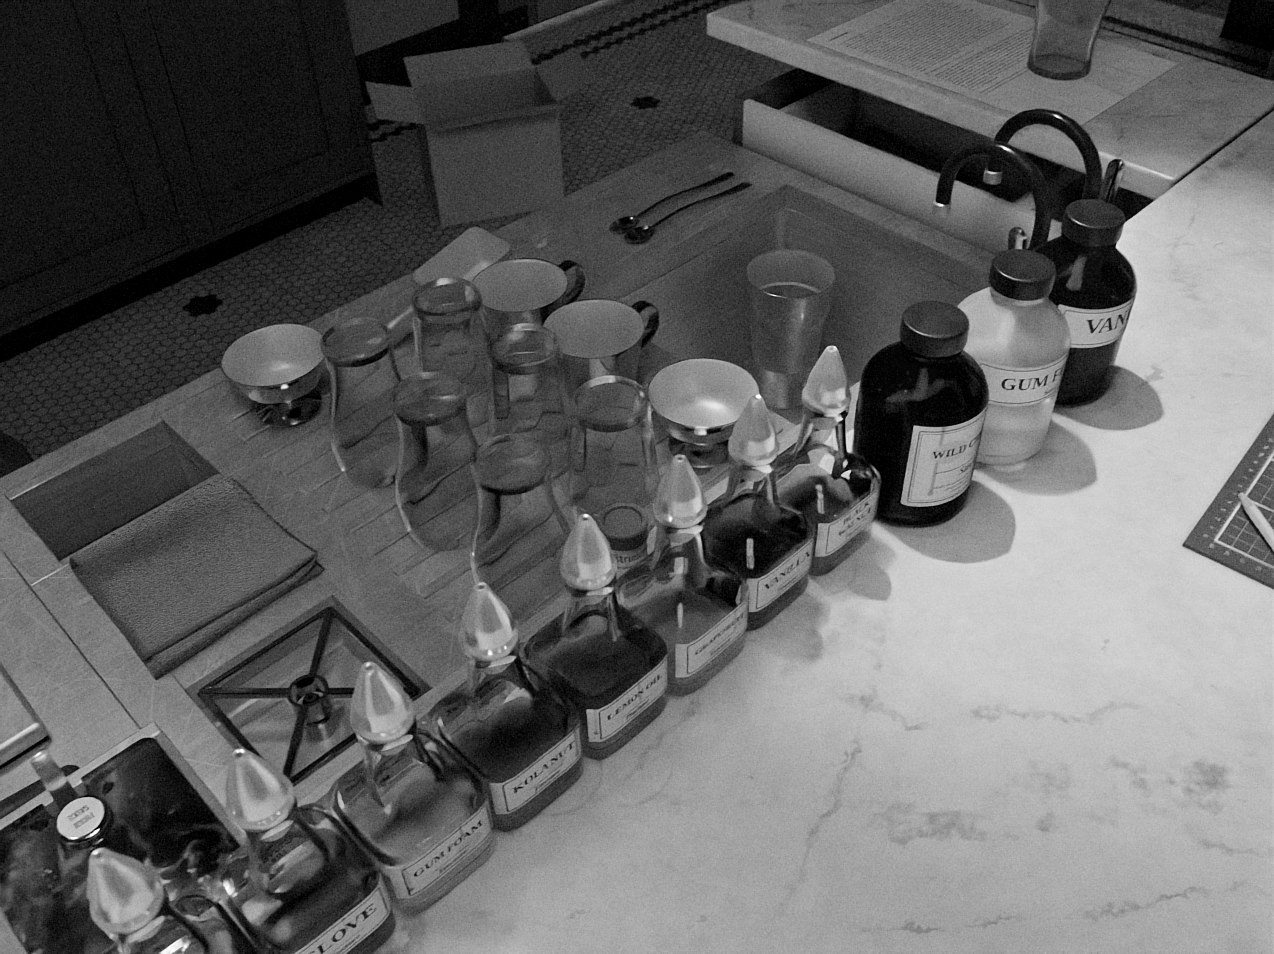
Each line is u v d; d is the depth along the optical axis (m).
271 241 2.853
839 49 1.296
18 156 2.268
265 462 1.028
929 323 0.671
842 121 1.560
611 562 0.561
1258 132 1.135
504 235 1.303
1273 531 0.711
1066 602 0.690
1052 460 0.784
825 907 0.553
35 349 2.542
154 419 1.077
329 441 1.041
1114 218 0.754
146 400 2.396
